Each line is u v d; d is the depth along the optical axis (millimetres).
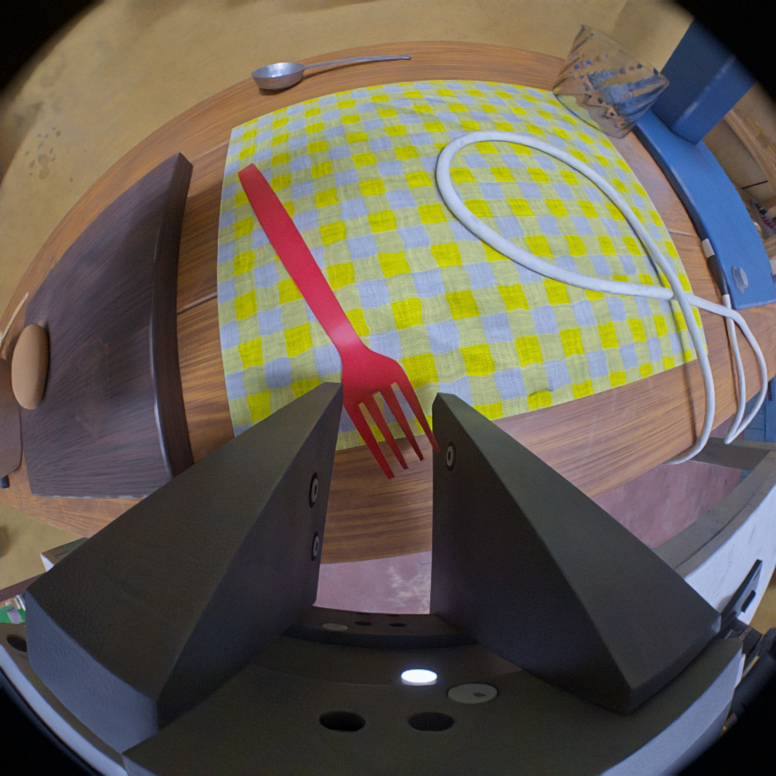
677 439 104
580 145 115
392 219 121
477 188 119
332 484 118
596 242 112
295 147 129
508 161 118
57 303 123
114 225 119
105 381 109
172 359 121
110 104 83
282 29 98
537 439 112
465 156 120
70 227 161
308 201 125
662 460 104
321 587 950
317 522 66
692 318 90
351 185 124
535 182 116
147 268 110
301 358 121
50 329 122
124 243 115
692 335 93
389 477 86
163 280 117
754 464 134
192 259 132
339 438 118
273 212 120
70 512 136
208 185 136
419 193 121
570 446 111
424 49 133
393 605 923
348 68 136
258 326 123
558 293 113
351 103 130
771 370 88
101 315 113
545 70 123
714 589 70
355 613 58
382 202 122
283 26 95
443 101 124
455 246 118
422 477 116
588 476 109
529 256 108
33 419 122
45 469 117
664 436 105
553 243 114
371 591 934
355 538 116
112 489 106
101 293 114
